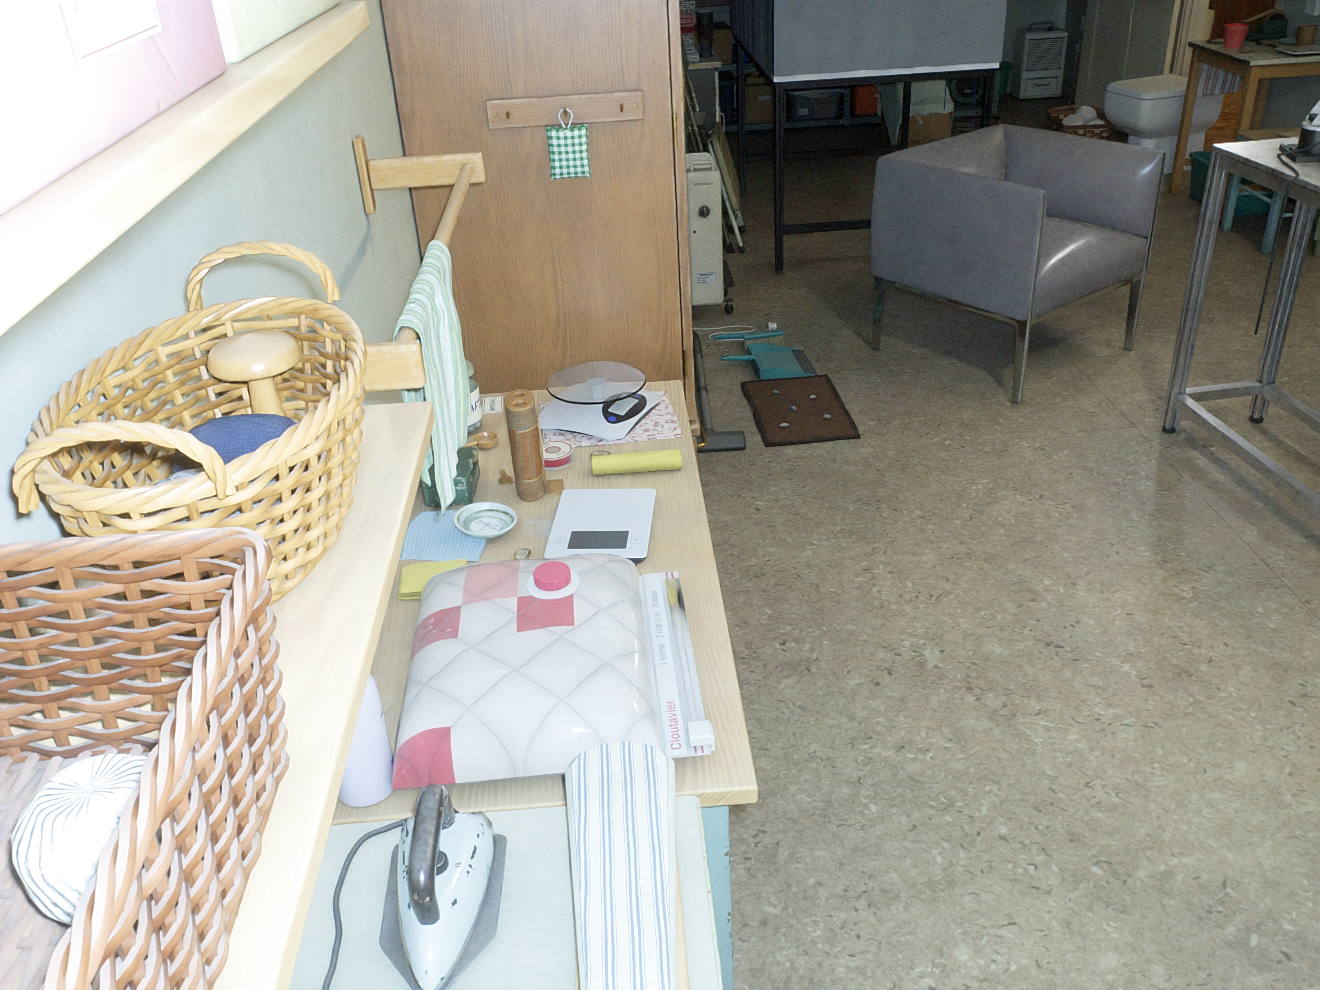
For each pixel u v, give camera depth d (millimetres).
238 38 545
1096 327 4371
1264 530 3080
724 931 1397
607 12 1951
